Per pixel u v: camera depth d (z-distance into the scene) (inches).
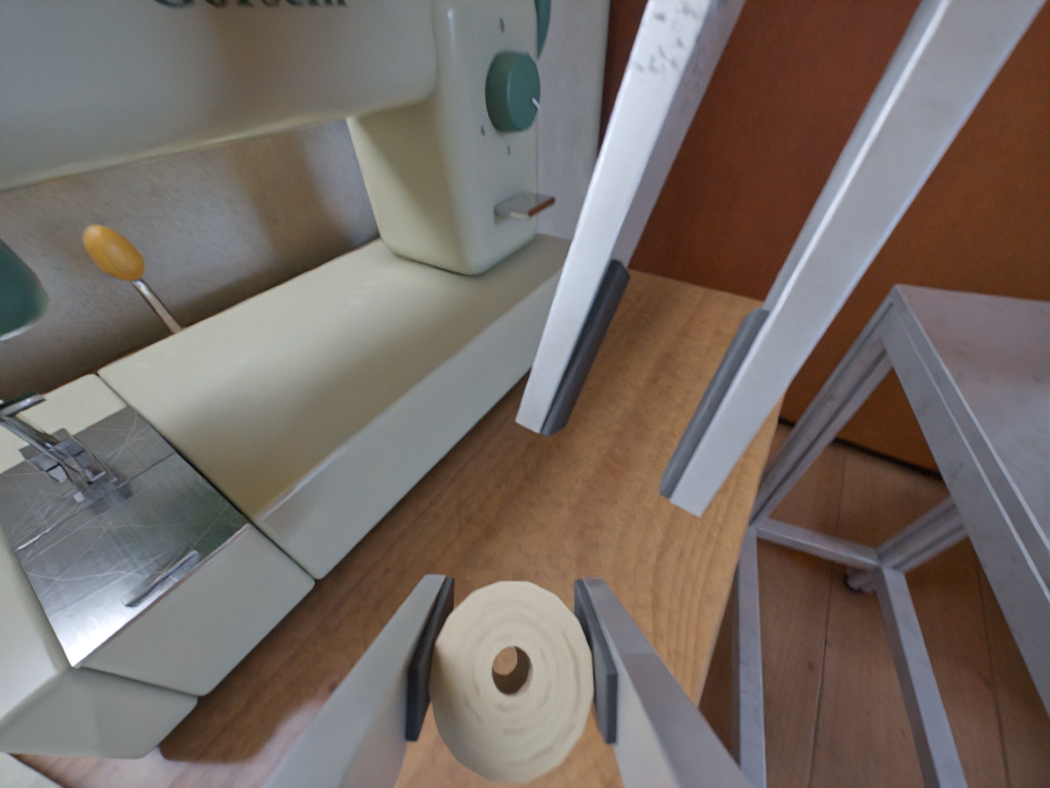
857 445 45.22
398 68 7.41
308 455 7.11
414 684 2.27
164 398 8.40
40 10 4.04
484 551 8.68
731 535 8.71
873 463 44.26
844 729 28.15
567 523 9.08
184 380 8.82
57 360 13.52
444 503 9.60
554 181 35.31
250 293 17.82
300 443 7.32
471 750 2.32
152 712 5.97
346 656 7.33
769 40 28.36
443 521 9.25
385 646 2.35
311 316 10.59
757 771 22.93
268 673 7.19
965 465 12.97
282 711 6.78
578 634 2.68
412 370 8.74
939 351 15.51
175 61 4.97
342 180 19.38
